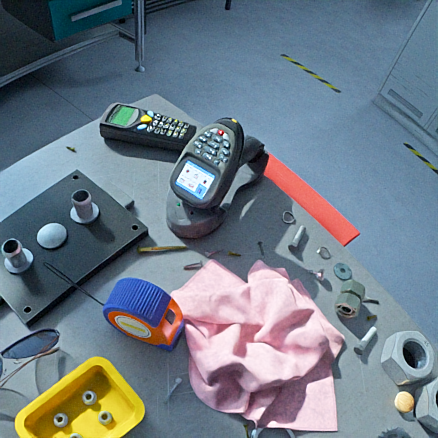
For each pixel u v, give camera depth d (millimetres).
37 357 453
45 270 495
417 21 1448
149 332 447
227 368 455
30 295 484
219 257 527
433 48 1465
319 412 472
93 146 578
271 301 480
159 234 534
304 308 466
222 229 540
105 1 1377
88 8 1355
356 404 480
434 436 472
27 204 523
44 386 470
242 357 461
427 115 1705
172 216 510
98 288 508
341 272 527
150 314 417
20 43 1665
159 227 537
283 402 474
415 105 1720
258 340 482
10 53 1635
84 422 458
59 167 564
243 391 469
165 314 430
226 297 472
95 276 512
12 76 1603
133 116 557
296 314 463
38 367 476
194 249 529
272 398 462
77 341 487
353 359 496
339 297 497
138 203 547
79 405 463
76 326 492
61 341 486
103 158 571
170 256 524
